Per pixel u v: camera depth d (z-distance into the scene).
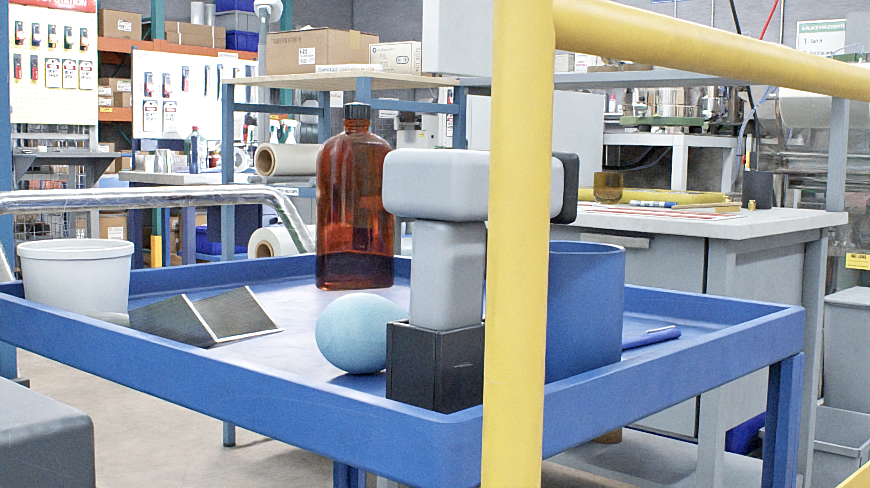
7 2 1.519
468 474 0.478
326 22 9.945
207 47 7.635
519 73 0.357
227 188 1.174
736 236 1.920
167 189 1.110
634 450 2.676
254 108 3.182
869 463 0.773
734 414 2.189
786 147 4.012
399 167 0.535
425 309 0.538
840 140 2.391
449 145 6.182
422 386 0.532
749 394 2.248
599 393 0.570
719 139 4.392
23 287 0.890
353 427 0.510
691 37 0.448
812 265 2.438
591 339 0.606
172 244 7.774
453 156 0.511
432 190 0.519
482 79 2.851
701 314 0.895
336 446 0.520
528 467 0.375
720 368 0.701
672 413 2.092
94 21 5.020
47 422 0.320
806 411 2.472
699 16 7.561
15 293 0.885
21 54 4.734
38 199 0.987
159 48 7.257
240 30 7.899
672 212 2.188
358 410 0.507
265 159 3.084
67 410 0.332
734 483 2.416
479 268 0.550
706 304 0.891
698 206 2.302
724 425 2.041
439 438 0.470
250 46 7.995
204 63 4.716
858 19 6.456
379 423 0.496
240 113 4.910
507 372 0.370
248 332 0.703
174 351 0.623
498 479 0.375
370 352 0.656
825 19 6.895
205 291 1.043
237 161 7.968
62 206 1.009
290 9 8.196
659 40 0.425
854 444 3.060
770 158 3.887
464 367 0.537
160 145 4.566
